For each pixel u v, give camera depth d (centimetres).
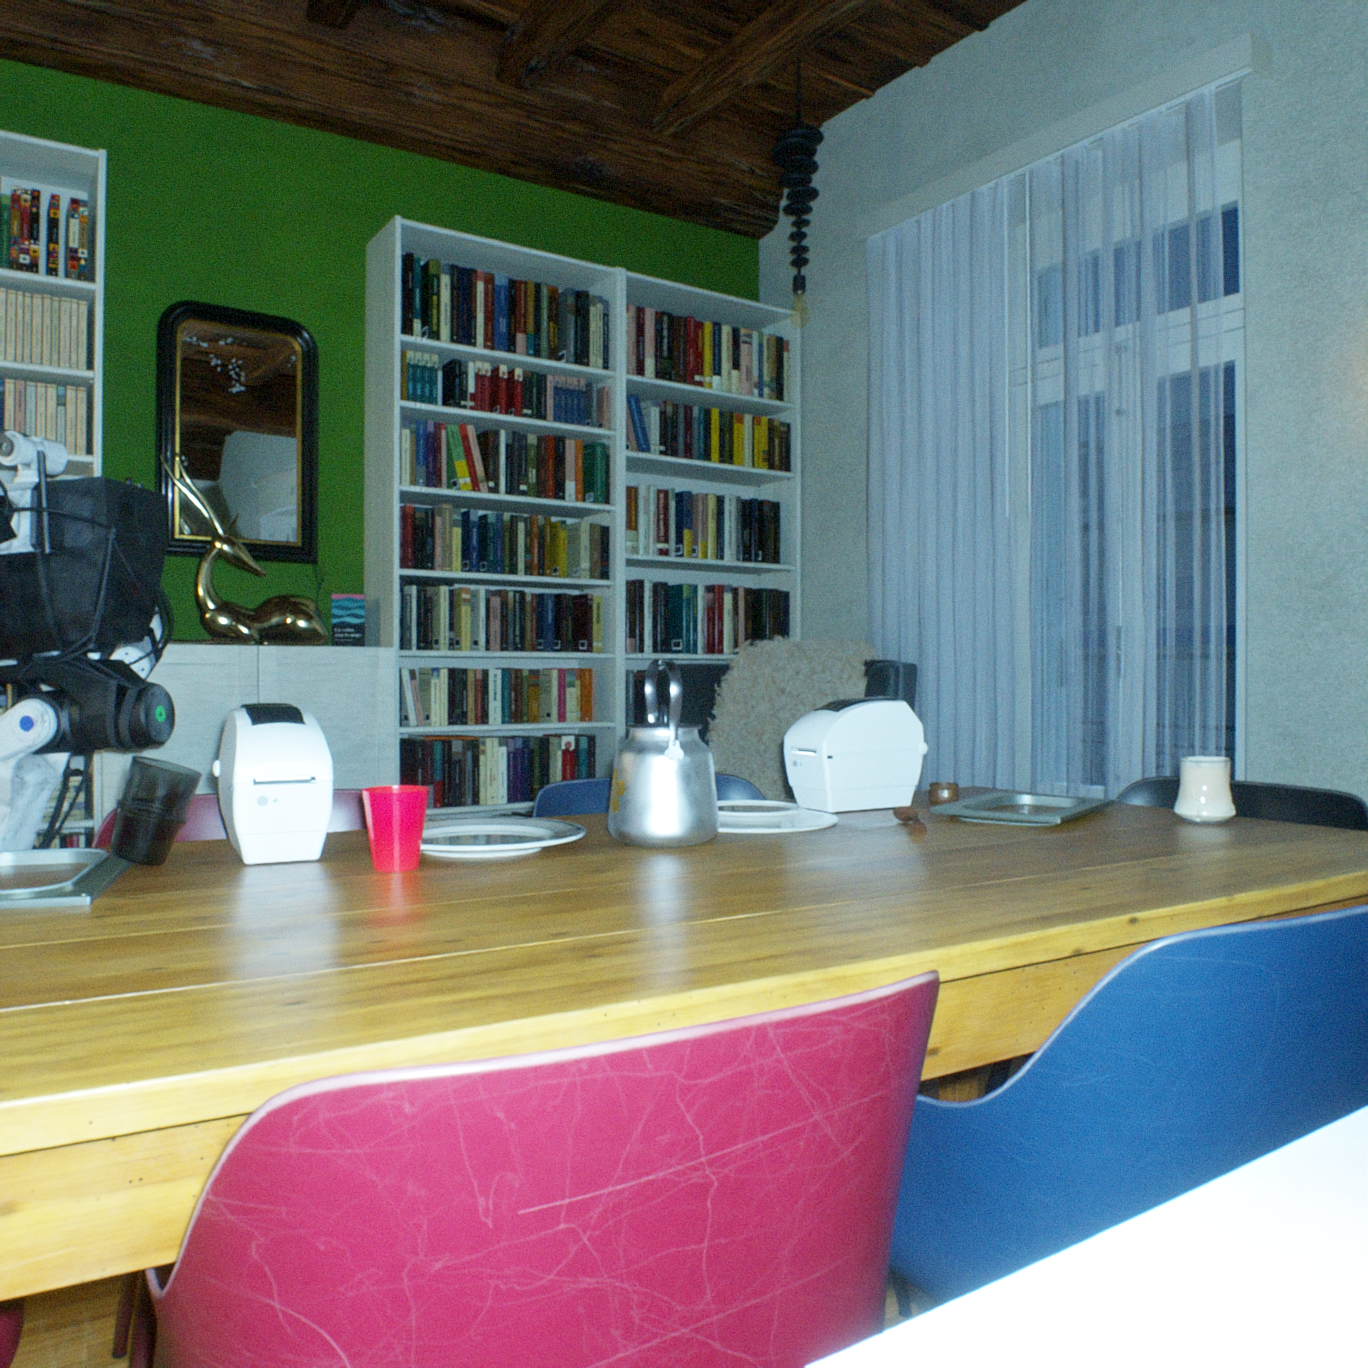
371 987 77.0
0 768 195.8
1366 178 251.0
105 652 225.2
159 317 318.1
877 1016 63.9
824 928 95.4
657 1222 57.7
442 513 341.4
